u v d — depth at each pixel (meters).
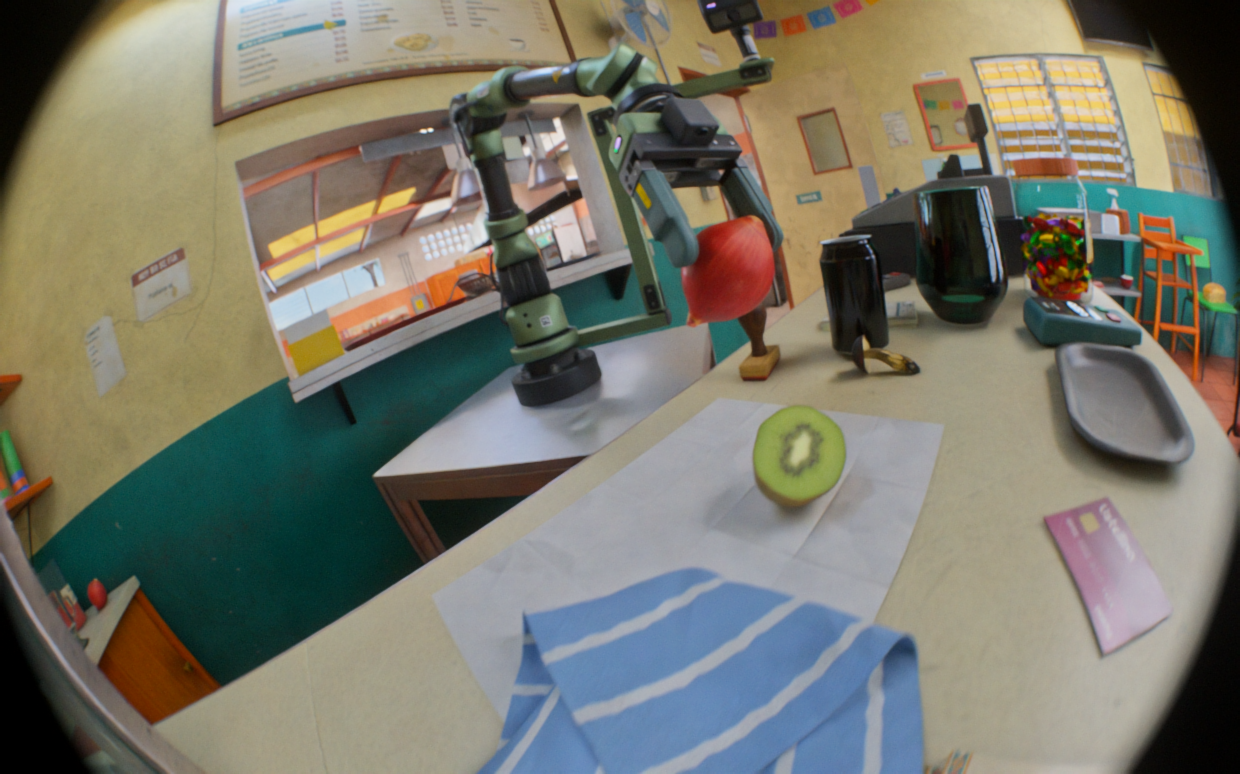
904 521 0.159
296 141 0.746
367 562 0.978
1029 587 0.087
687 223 0.251
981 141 0.384
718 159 0.282
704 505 0.234
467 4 0.973
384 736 0.119
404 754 0.110
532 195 4.387
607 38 1.424
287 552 0.813
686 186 0.309
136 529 0.472
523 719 0.126
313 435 0.881
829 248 0.332
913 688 0.084
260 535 0.761
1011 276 0.421
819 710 0.093
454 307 0.997
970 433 0.190
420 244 7.767
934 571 0.126
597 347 1.002
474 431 0.676
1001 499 0.135
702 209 1.901
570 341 0.704
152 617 0.438
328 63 0.729
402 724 0.127
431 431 0.759
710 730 0.100
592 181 1.527
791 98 2.080
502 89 0.399
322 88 0.736
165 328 0.560
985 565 0.111
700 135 0.257
